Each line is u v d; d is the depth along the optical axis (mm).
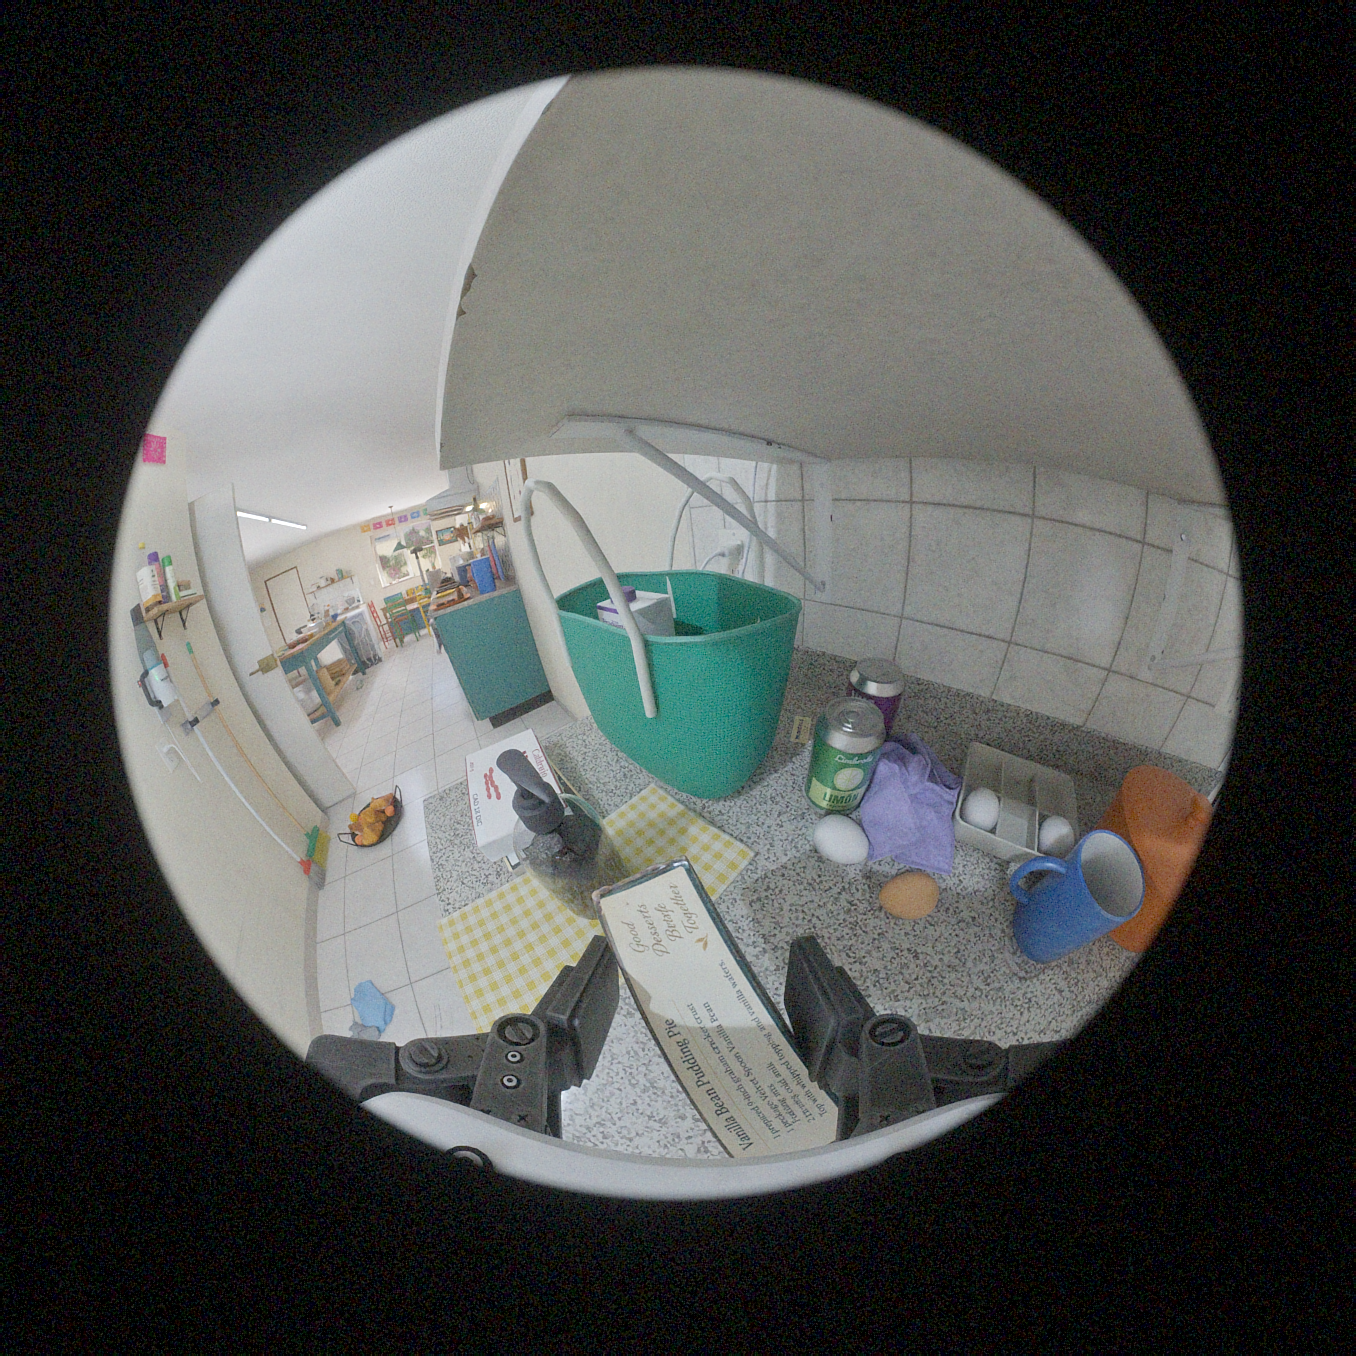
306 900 399
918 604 312
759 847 244
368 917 531
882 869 188
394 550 3781
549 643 1674
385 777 1345
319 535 2979
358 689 2554
